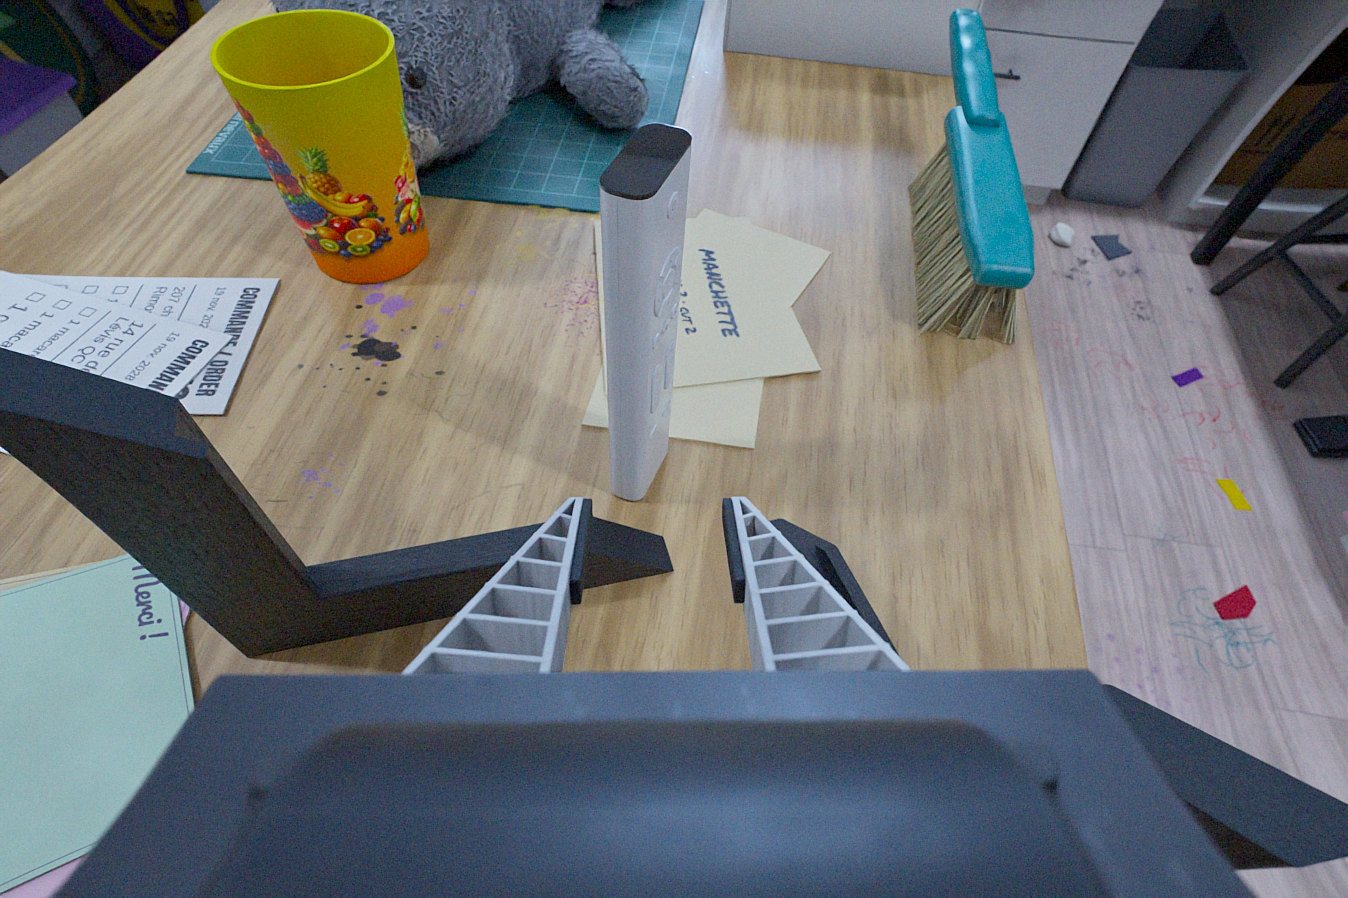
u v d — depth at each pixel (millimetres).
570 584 148
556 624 133
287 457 377
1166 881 65
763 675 87
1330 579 1390
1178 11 1887
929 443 398
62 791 281
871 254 486
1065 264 1886
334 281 451
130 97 558
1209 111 1788
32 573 335
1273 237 1989
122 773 285
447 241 477
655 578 346
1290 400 1650
